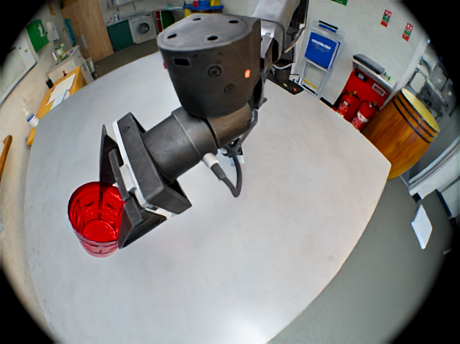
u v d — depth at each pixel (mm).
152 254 271
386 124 928
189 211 320
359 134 447
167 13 3135
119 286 230
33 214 280
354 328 628
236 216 316
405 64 751
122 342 164
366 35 936
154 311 212
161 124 141
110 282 231
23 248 339
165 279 248
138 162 122
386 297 700
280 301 226
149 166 120
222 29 76
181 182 353
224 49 72
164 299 227
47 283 191
